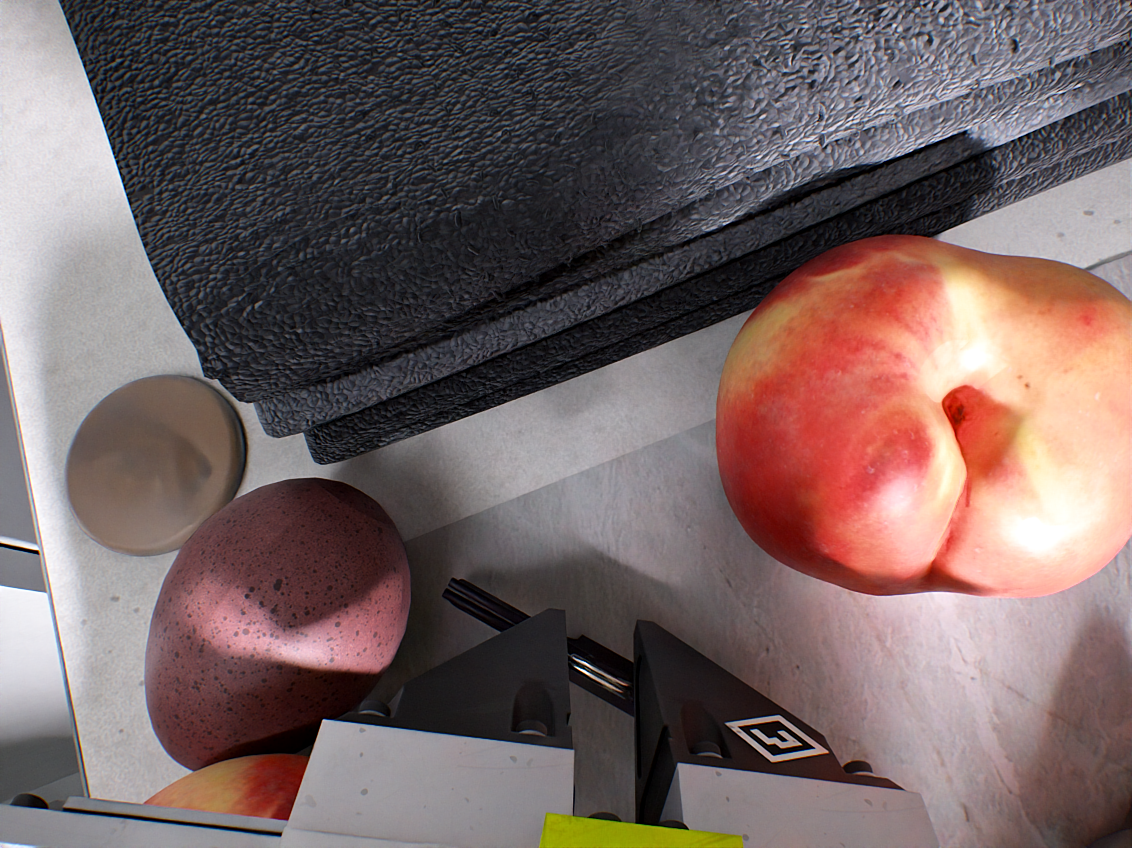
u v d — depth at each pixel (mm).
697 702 173
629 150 174
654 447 253
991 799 218
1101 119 230
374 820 130
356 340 176
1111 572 229
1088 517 169
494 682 169
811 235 230
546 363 232
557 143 174
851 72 175
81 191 301
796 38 174
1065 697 222
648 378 259
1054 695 223
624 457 253
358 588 202
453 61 186
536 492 253
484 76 183
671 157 175
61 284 291
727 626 237
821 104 177
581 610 242
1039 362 170
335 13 192
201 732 198
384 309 174
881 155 200
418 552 252
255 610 192
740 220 213
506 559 248
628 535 246
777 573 239
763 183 197
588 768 231
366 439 234
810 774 152
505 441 259
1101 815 214
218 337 171
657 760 168
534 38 185
